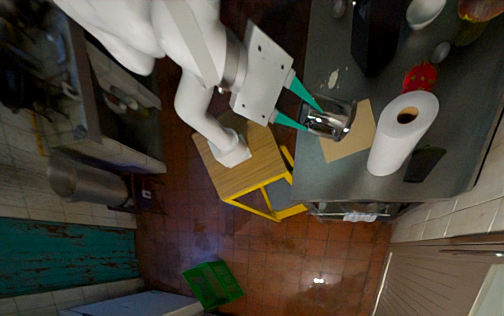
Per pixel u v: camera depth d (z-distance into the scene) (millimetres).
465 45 489
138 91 1507
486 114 481
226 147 675
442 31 503
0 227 1356
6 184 1318
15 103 1202
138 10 233
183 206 1895
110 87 1437
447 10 491
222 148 680
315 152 677
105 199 1540
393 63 550
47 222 1547
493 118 453
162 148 1791
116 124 1829
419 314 700
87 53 1207
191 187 1807
